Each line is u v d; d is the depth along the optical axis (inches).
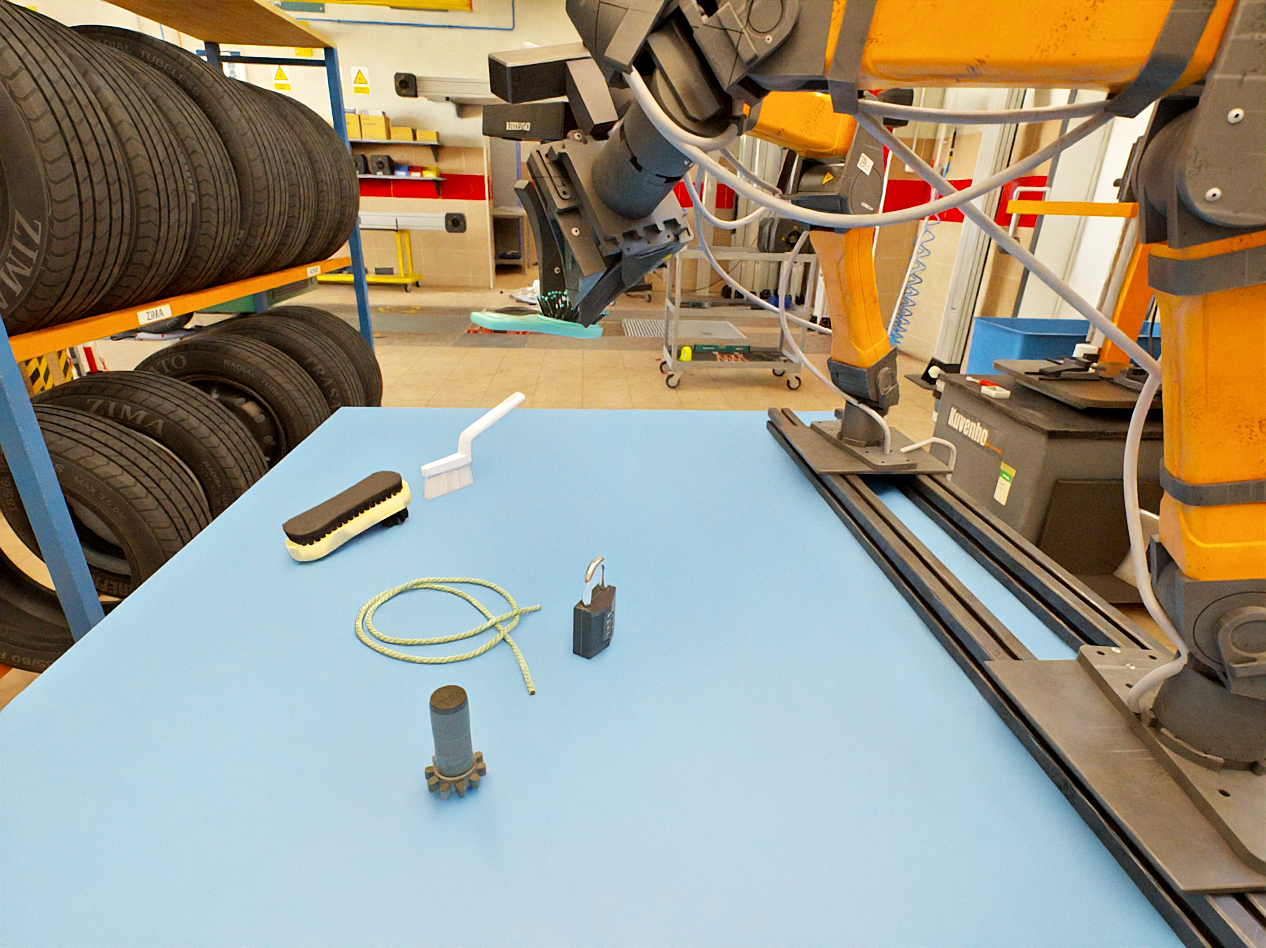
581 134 19.68
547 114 20.56
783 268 306.96
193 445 62.52
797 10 14.05
